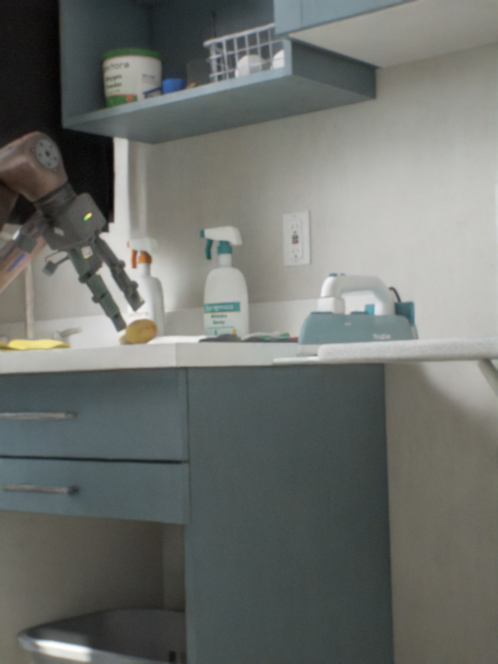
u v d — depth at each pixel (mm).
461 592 2233
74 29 2556
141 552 2644
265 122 2546
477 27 2095
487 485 2200
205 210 2653
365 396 2288
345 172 2412
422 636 2285
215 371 1949
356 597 2232
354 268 2395
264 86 2232
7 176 1826
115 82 2504
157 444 1911
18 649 2364
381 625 2294
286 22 2094
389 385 2339
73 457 2039
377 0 1973
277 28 2107
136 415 1941
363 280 2084
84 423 2020
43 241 2414
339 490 2206
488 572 2197
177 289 2704
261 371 2042
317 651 2130
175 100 2329
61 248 1886
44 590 2423
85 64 2576
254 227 2562
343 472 2219
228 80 2243
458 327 2243
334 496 2193
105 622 2474
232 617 1953
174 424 1887
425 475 2285
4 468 2154
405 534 2312
